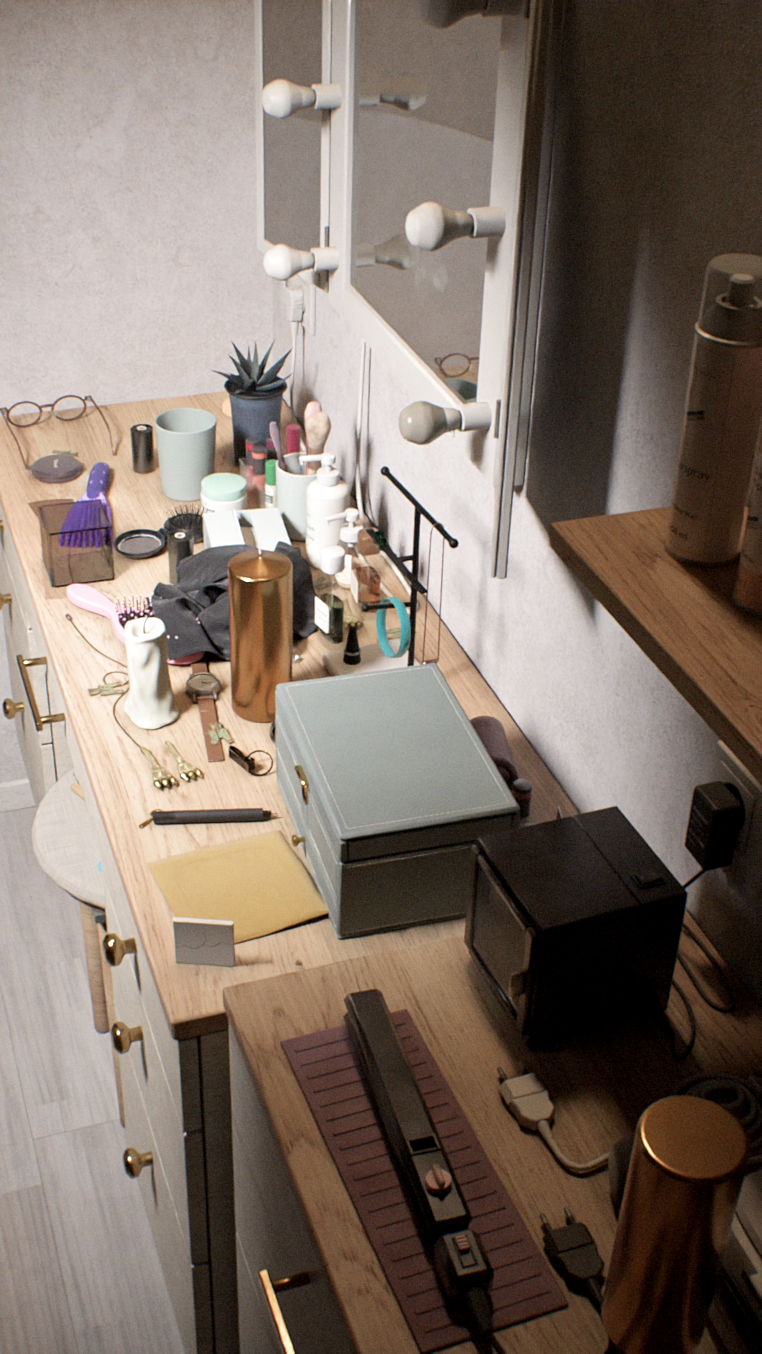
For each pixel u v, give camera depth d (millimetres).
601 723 1562
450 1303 1085
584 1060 1280
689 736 1391
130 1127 1918
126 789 1644
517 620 1726
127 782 1654
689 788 1406
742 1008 1333
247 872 1536
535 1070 1270
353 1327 1072
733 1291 1024
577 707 1611
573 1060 1280
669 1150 935
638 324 1360
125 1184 2139
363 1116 1222
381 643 1783
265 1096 1241
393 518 2076
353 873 1424
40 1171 2153
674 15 1224
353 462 2204
